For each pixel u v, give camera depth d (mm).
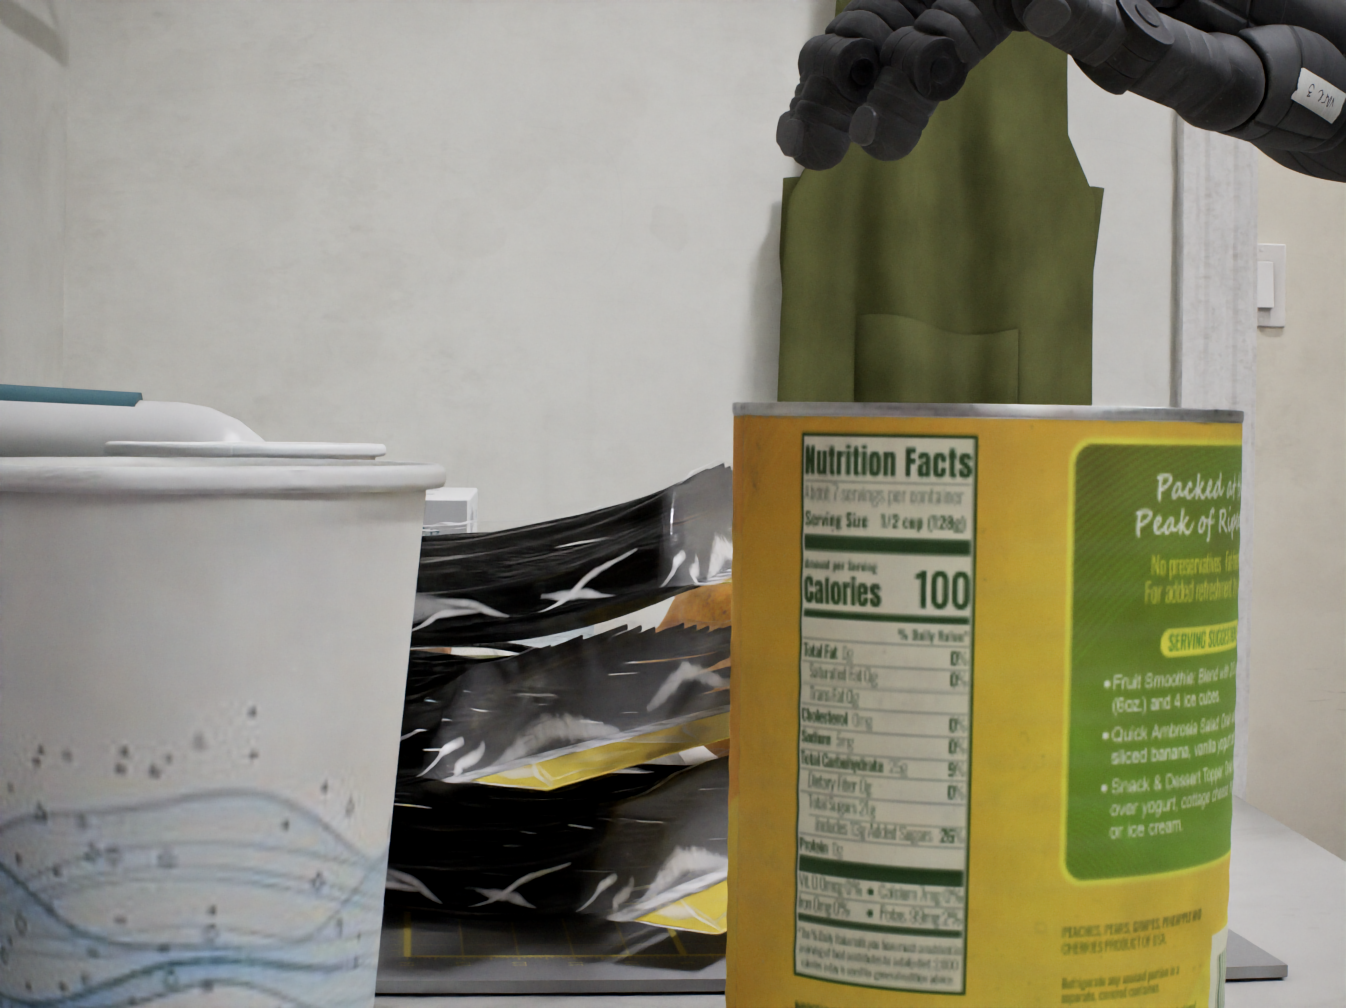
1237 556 363
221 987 347
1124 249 2117
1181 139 2099
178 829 342
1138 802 344
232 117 2091
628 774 550
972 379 2090
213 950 345
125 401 934
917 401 2059
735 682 369
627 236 2104
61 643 339
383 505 355
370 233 2098
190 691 339
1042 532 338
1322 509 3410
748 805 363
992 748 339
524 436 2109
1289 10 574
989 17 542
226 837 344
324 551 347
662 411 2111
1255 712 3418
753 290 2109
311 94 2092
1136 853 344
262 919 348
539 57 2097
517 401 2107
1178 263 2111
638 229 2105
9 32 1871
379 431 2105
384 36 2092
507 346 2105
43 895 346
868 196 2075
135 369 2097
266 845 347
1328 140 594
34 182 1973
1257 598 3412
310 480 340
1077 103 2111
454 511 1381
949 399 2087
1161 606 344
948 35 540
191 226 2094
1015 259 2066
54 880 344
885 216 2064
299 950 353
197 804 342
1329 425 3406
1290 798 3425
